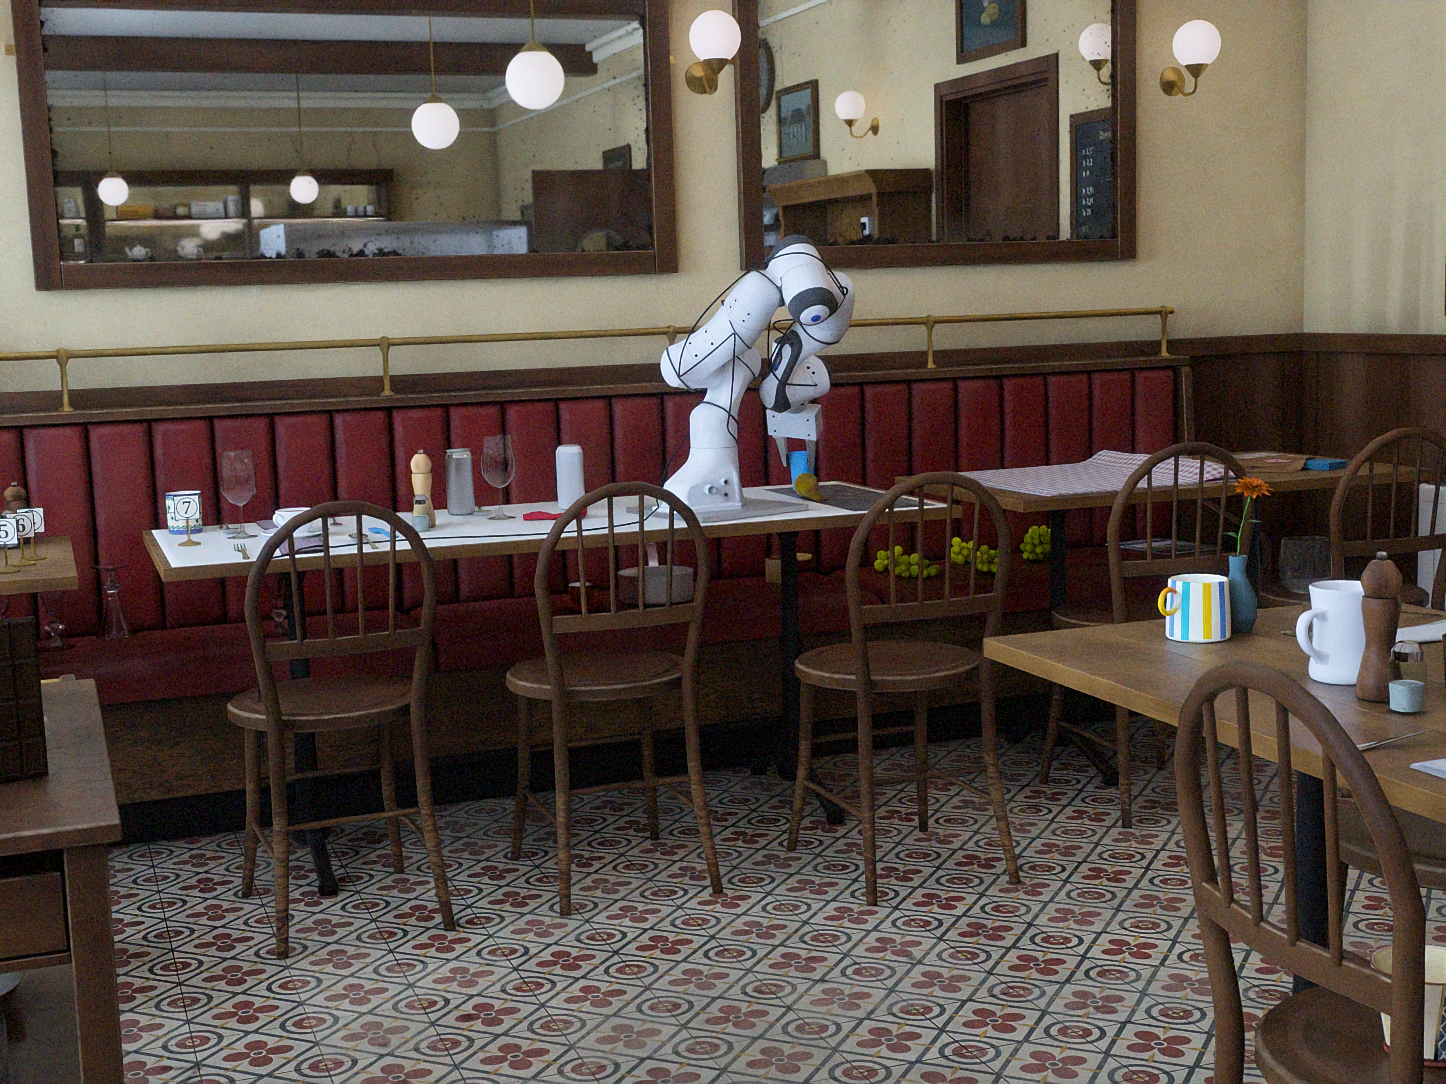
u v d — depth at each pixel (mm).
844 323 4227
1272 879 3912
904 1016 3243
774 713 4946
